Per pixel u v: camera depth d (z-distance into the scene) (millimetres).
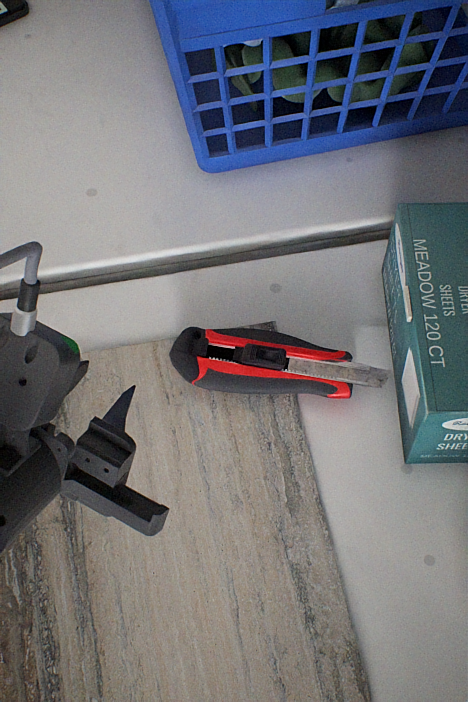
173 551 668
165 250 812
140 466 703
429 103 893
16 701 616
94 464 478
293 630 639
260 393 717
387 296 769
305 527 677
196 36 672
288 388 714
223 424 720
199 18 658
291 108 890
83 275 815
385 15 701
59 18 967
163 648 633
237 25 673
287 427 719
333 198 840
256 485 694
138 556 667
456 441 667
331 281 793
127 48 943
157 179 853
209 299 784
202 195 843
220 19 664
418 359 647
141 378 742
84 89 914
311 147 851
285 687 620
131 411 727
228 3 653
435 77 911
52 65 931
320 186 848
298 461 704
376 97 861
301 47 880
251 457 706
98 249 812
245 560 665
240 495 690
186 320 774
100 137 881
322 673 624
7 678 624
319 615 644
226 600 650
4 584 657
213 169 846
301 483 695
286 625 641
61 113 897
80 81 919
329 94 863
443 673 626
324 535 674
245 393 718
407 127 860
